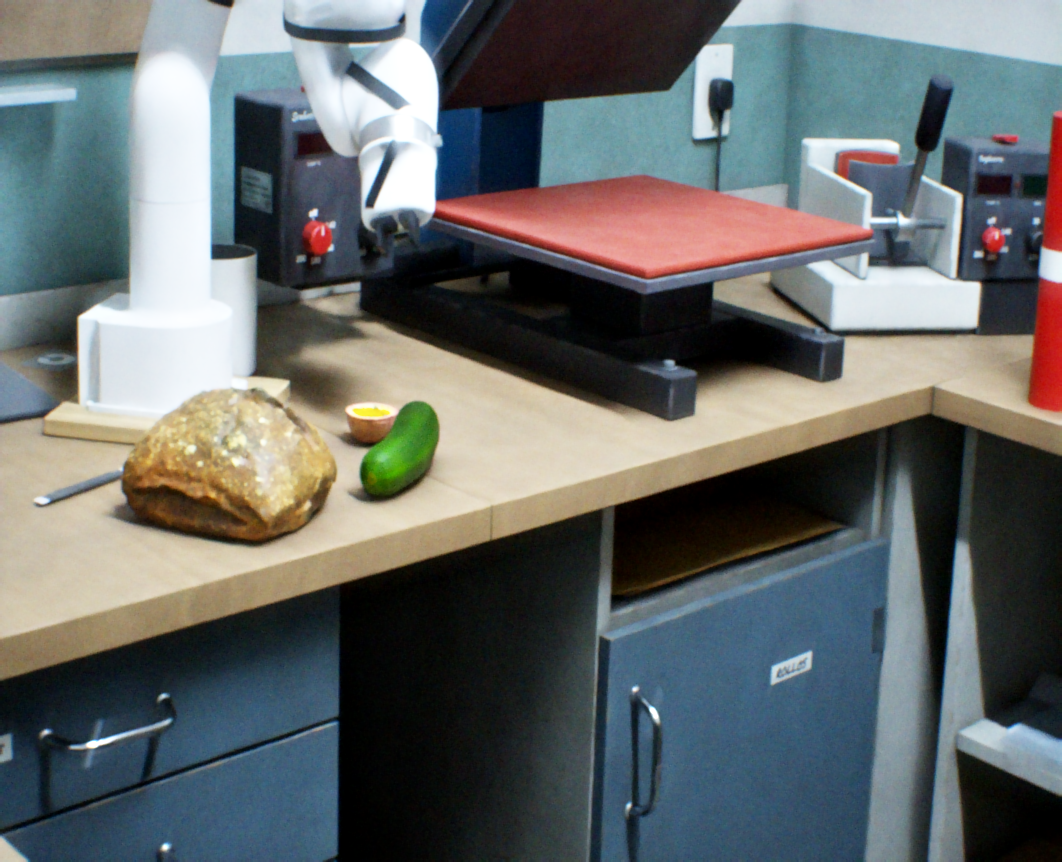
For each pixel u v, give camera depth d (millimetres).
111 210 2219
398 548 1679
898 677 2329
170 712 1553
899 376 2218
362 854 2327
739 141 2949
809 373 2185
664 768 2049
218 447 1624
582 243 2045
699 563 2105
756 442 1993
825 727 2240
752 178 2986
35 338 2163
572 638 1991
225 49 2286
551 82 2235
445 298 2270
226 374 1920
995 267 2393
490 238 2118
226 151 2314
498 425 1970
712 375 2184
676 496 2308
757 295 2560
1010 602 2328
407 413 1813
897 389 2167
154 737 1584
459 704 2147
